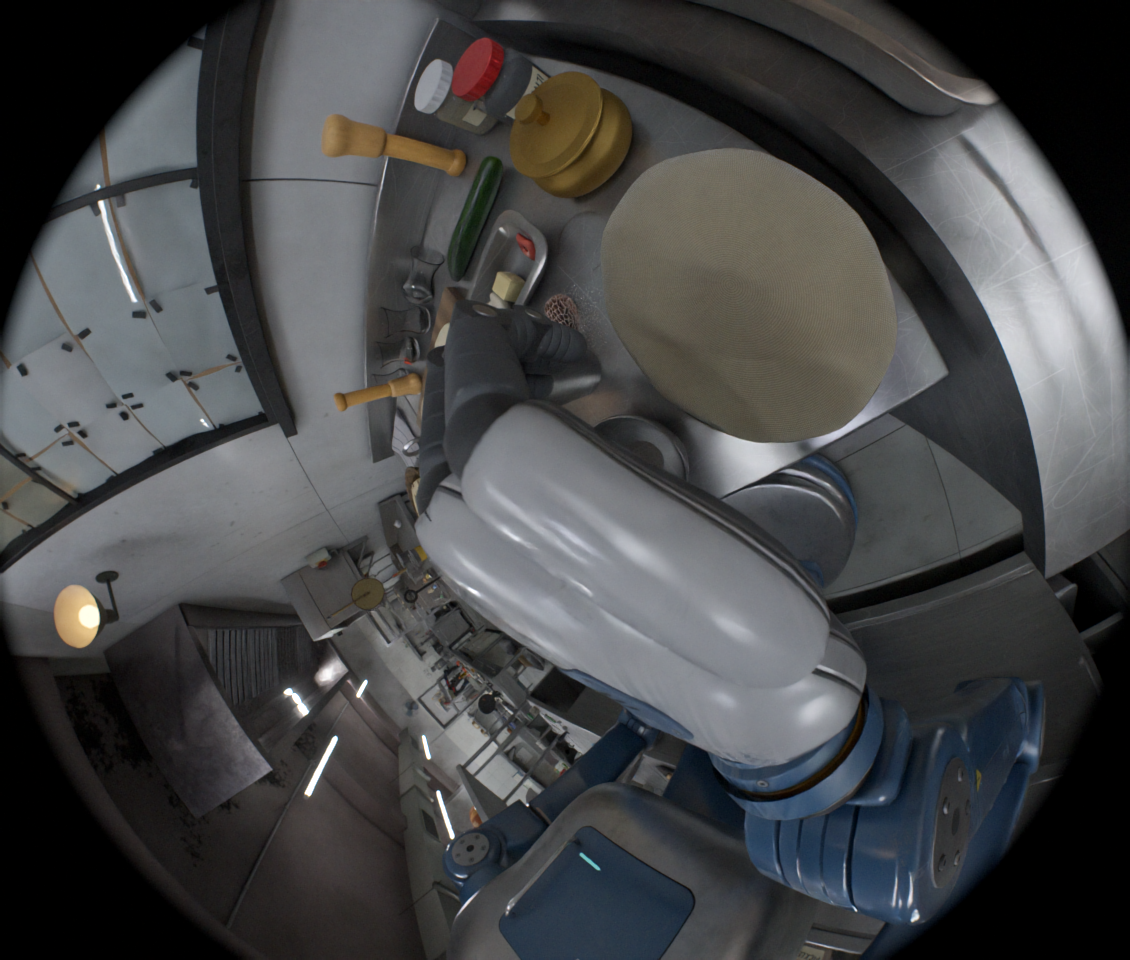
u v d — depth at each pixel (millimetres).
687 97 133
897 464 590
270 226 209
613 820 215
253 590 995
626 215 172
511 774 3234
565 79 107
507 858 226
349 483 1000
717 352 176
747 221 121
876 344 111
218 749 387
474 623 5757
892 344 106
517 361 65
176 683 396
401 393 580
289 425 521
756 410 181
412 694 4903
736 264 138
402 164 251
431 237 379
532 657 3222
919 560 593
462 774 1172
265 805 604
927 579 576
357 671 4519
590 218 226
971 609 339
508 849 239
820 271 111
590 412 342
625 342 232
